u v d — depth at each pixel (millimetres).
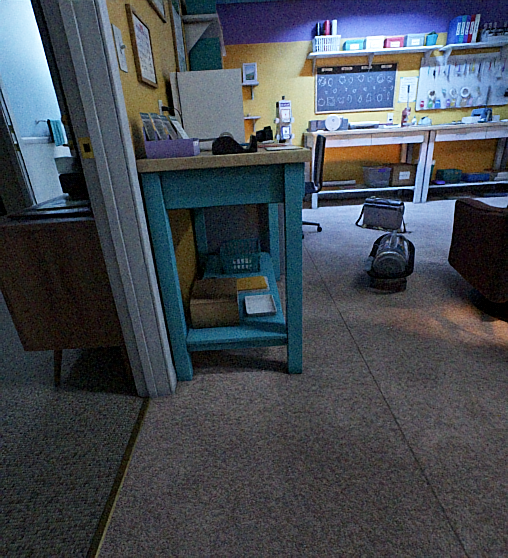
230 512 956
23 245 1213
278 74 4294
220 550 870
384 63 4270
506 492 968
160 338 1302
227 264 2002
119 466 1109
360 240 3122
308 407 1304
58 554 884
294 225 1225
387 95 4421
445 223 3484
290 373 1485
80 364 1629
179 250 1774
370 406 1290
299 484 1021
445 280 2257
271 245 2288
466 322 1780
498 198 4407
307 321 1882
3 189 2992
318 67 4268
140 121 1227
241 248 2264
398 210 3250
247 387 1425
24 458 1157
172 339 1395
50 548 898
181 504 984
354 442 1147
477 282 1802
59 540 914
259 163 1127
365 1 4028
